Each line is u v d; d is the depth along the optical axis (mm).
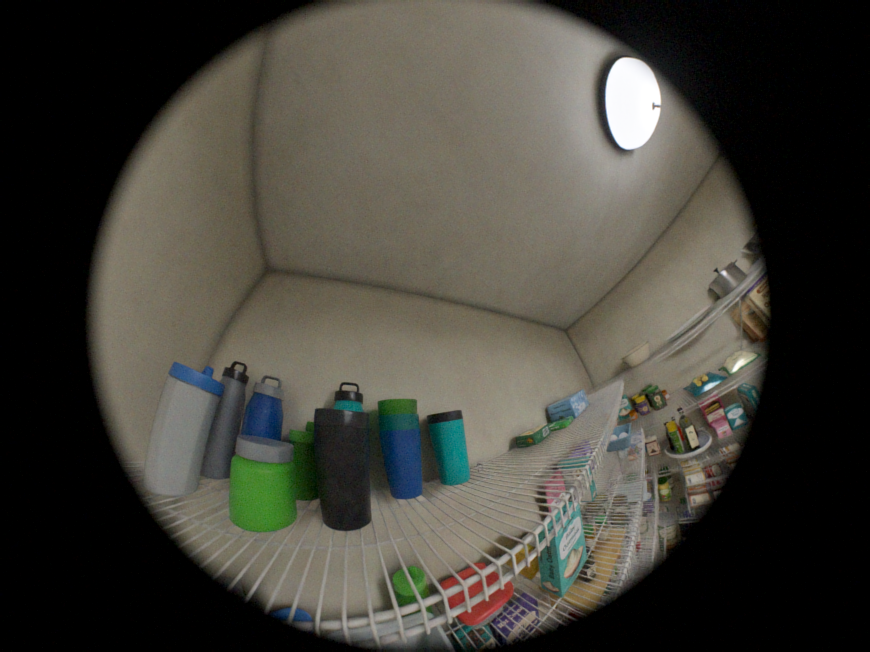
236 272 258
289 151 175
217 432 88
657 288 439
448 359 516
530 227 453
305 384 295
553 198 355
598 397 463
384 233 438
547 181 311
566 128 157
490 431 392
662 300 405
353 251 466
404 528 155
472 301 744
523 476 303
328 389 315
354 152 235
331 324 426
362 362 398
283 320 358
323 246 425
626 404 514
